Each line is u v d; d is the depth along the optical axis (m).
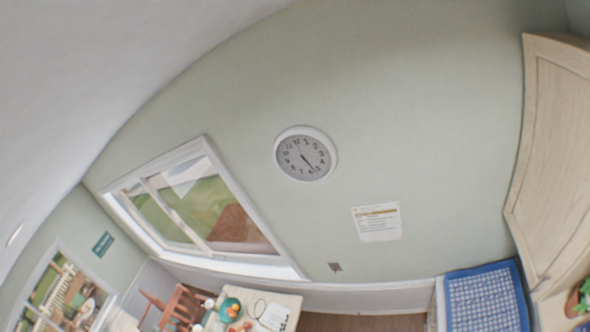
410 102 0.567
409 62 0.494
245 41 0.578
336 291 1.547
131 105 0.624
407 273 1.155
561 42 0.134
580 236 0.160
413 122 0.603
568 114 0.194
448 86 0.493
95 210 2.136
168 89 0.759
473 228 0.789
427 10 0.382
